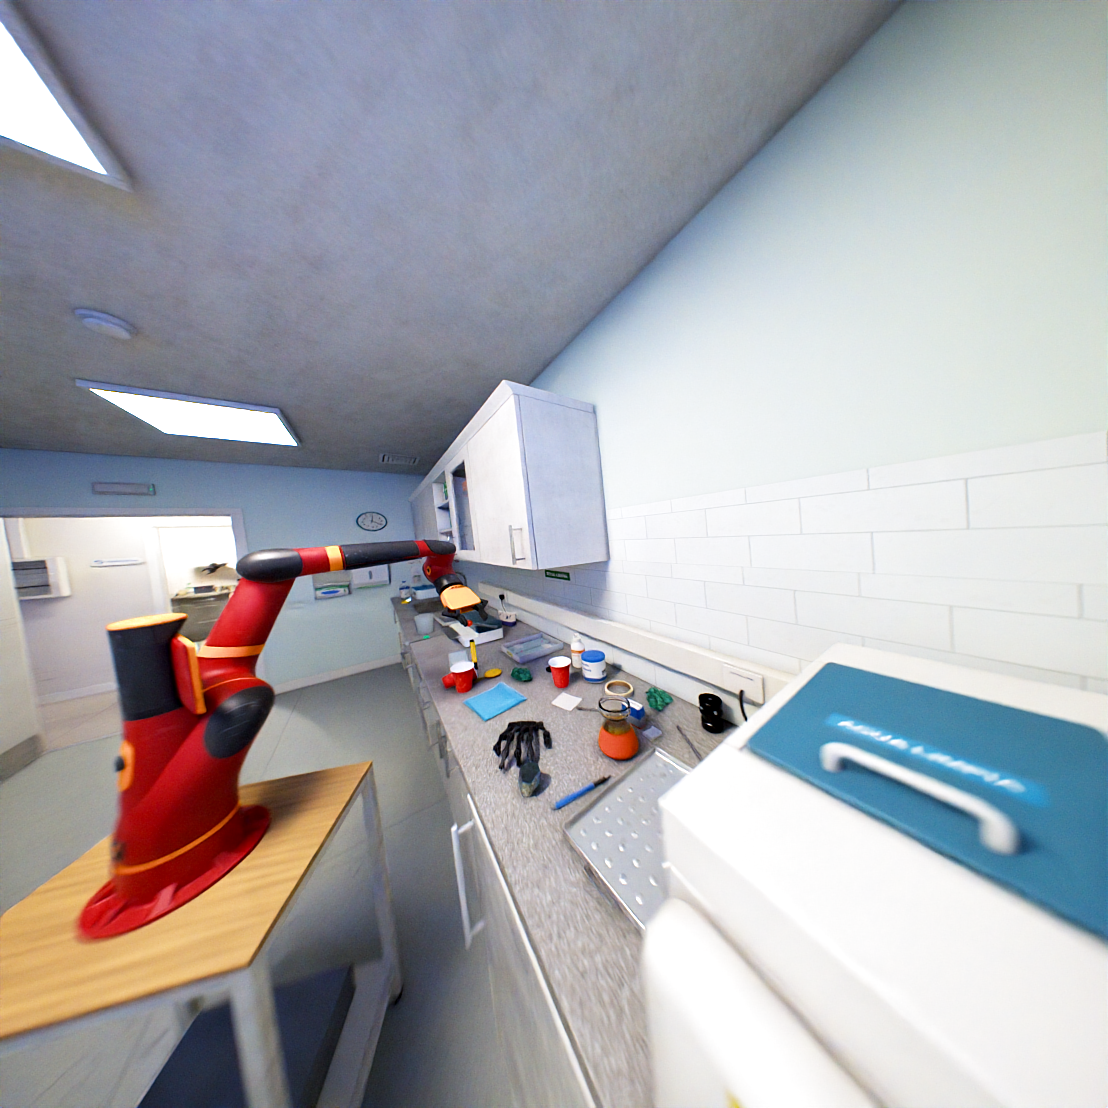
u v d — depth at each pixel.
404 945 0.863
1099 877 0.164
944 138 0.412
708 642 0.786
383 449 2.246
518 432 0.880
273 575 0.653
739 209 0.625
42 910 0.468
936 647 0.464
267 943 0.426
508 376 1.342
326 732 1.893
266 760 1.670
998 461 0.401
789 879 0.177
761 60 0.471
